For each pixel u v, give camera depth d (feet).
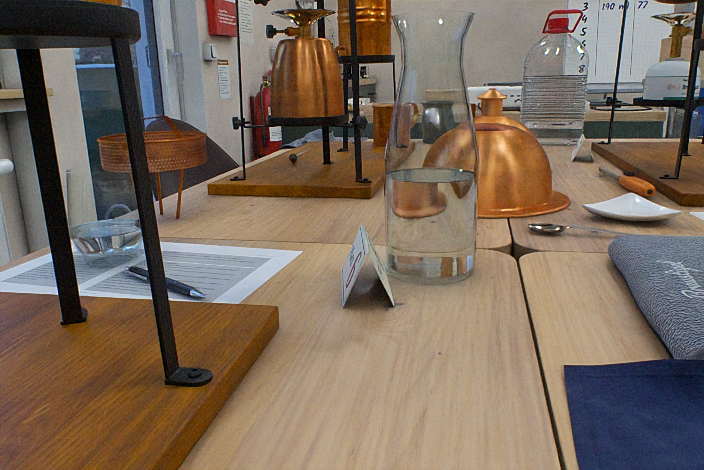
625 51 12.996
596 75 13.176
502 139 2.786
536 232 2.433
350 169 3.714
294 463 1.028
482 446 1.062
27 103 1.302
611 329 1.520
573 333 1.503
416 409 1.183
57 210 1.385
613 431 1.089
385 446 1.068
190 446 1.060
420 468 1.007
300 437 1.101
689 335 1.274
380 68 15.770
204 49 9.863
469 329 1.541
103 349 1.331
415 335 1.513
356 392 1.251
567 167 3.989
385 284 1.722
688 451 1.027
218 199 3.233
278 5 13.551
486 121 3.738
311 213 2.858
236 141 11.385
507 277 1.917
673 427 1.096
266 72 12.907
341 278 1.946
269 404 1.214
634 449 1.036
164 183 4.071
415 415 1.162
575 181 3.495
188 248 2.323
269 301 1.764
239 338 1.370
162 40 9.358
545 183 2.833
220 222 2.726
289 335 1.531
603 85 13.201
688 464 0.994
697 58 2.974
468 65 15.301
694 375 1.197
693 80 3.004
